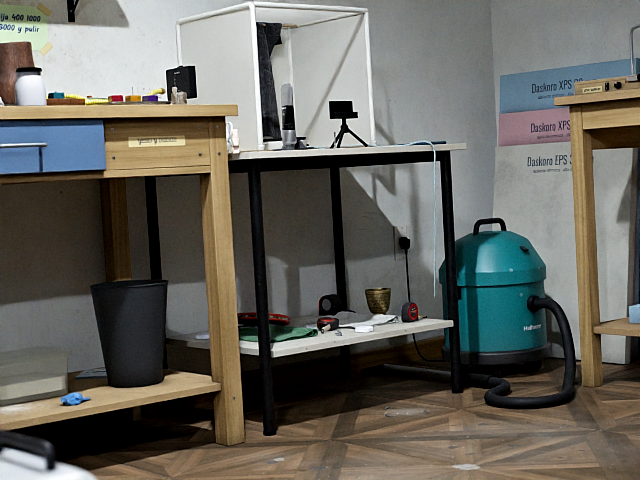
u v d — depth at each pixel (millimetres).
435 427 3206
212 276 3113
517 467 2734
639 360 4079
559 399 3393
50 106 2768
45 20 3425
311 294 4040
